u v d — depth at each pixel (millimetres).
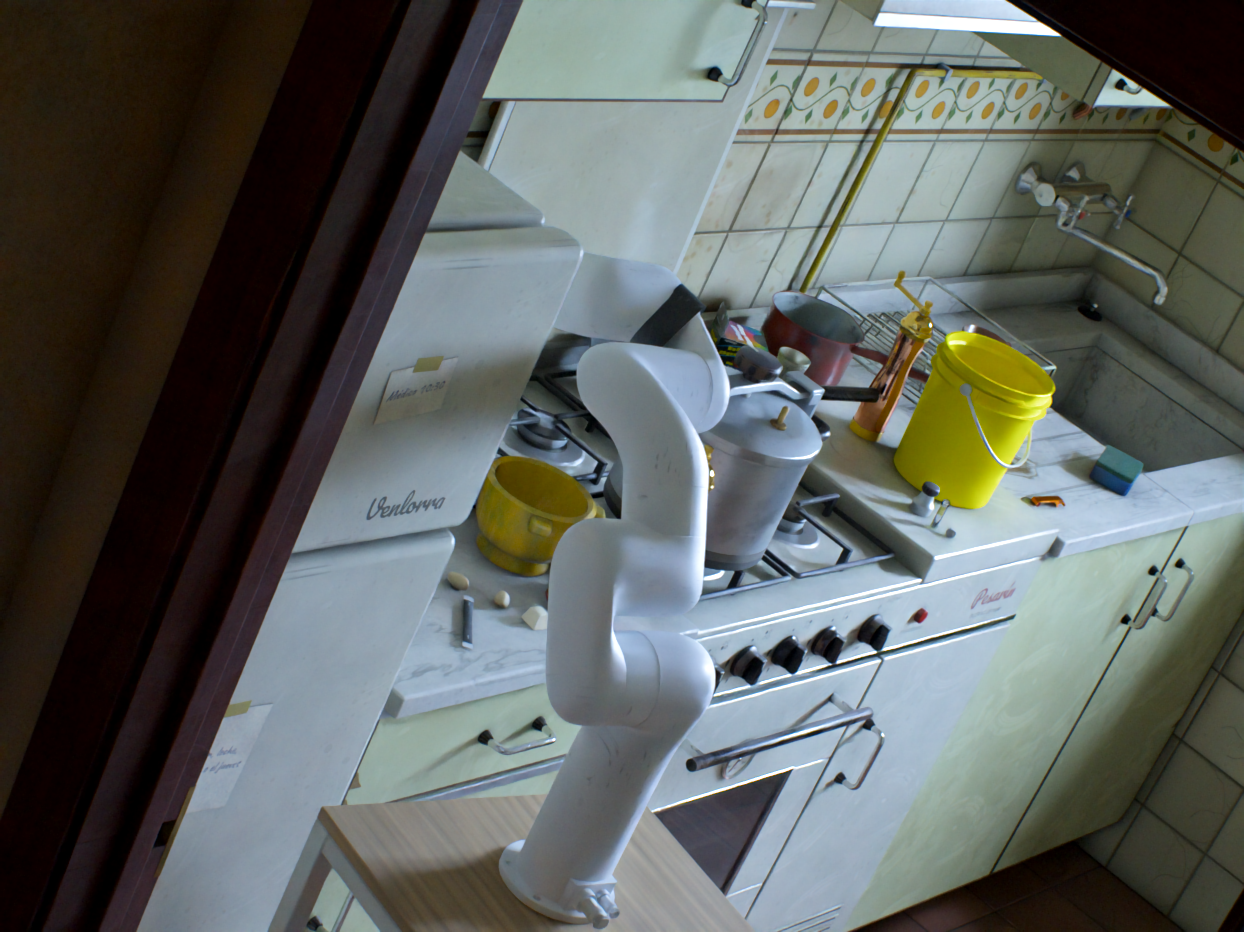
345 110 2043
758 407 3589
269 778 2949
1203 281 5073
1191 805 5177
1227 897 5148
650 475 2851
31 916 2337
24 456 2237
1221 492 4635
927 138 4494
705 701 2866
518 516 3353
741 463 3524
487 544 3413
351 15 2026
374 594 2893
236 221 2113
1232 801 5126
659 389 2854
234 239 2116
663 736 2867
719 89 3369
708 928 3030
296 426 2186
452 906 2876
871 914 4570
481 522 3395
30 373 2186
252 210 2102
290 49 2083
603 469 3749
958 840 4666
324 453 2249
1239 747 5108
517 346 2823
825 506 3963
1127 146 5034
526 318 2806
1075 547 4223
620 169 3868
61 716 2283
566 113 3708
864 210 4481
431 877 2906
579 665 2789
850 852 4301
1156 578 4634
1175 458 5036
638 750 2869
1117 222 4893
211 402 2147
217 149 2138
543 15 3041
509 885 2941
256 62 2105
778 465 3536
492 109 3634
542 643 3292
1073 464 4471
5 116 2009
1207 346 5074
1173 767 5193
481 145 3665
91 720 2264
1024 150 4757
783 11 3951
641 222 3975
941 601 4009
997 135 4657
